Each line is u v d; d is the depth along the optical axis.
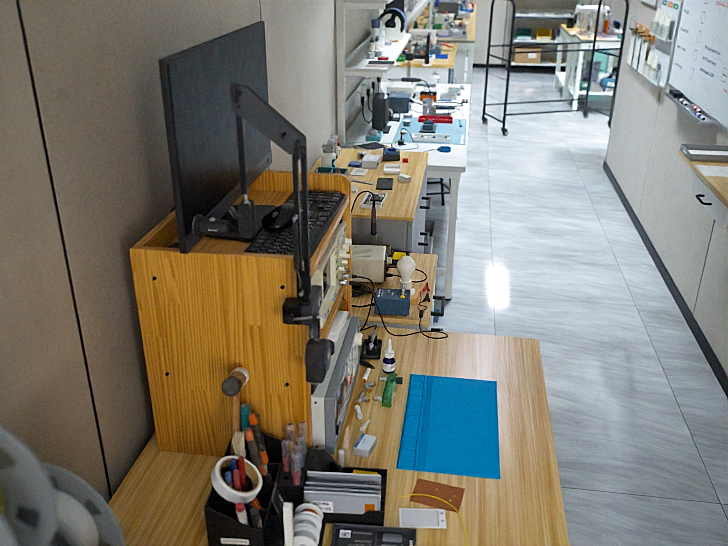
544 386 1.817
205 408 1.514
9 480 0.669
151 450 1.585
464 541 1.350
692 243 3.694
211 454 1.566
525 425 1.672
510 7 10.414
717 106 3.418
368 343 1.982
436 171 3.592
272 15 2.488
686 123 3.931
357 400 1.737
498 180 5.810
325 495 1.362
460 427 1.660
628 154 5.266
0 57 1.066
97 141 1.362
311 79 3.168
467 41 6.778
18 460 0.657
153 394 1.519
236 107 1.187
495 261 4.356
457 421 1.681
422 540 1.352
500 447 1.599
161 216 1.675
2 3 1.063
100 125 1.369
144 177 1.572
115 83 1.416
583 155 6.487
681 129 4.014
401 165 3.192
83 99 1.303
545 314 3.745
